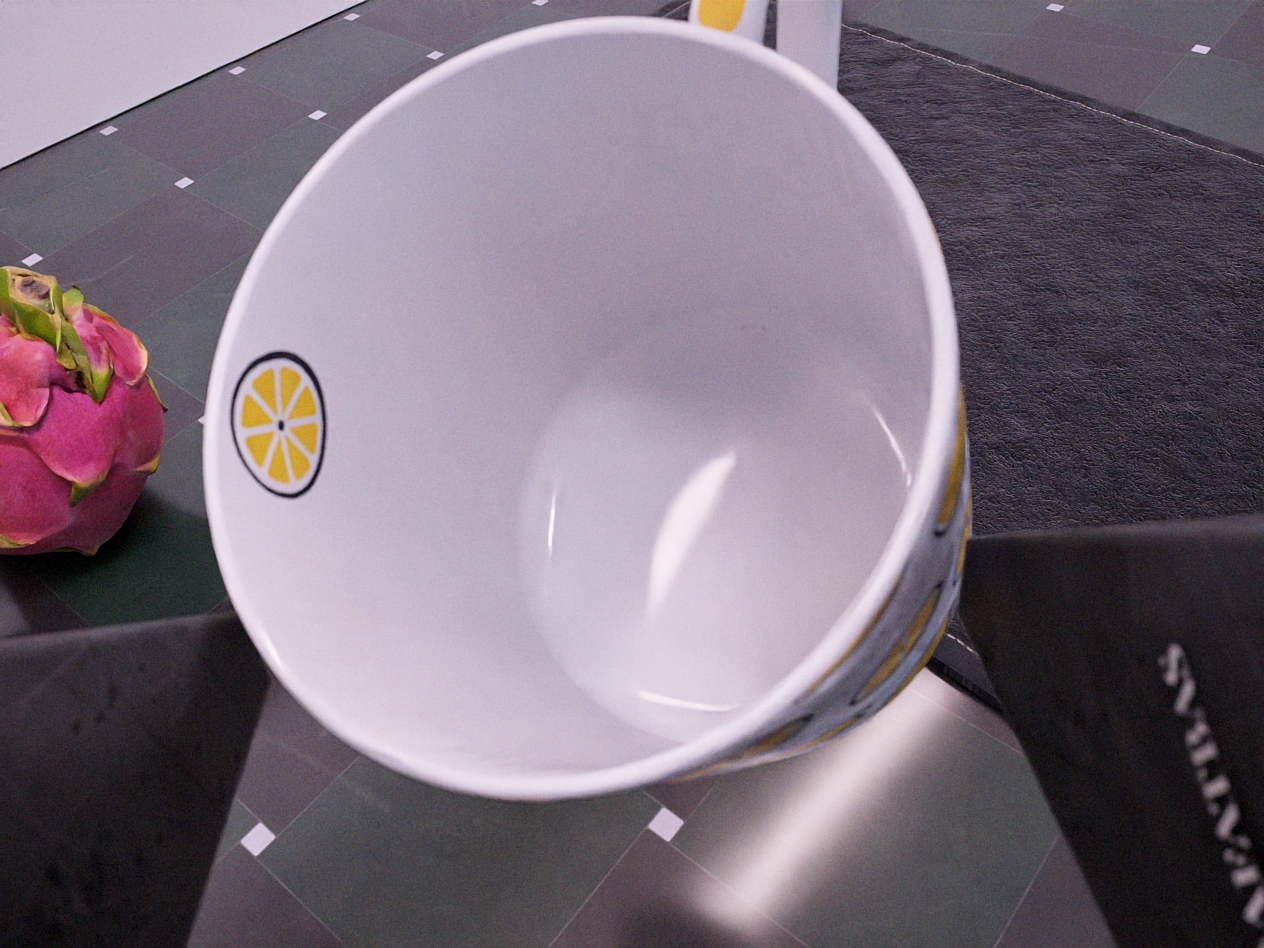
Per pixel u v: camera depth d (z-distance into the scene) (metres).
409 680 0.129
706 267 0.168
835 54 0.145
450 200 0.137
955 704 0.300
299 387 0.133
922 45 0.540
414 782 0.297
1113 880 0.089
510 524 0.185
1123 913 0.087
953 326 0.094
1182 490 0.338
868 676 0.115
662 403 0.189
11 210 0.510
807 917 0.264
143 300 0.455
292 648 0.113
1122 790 0.085
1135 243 0.422
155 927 0.092
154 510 0.373
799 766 0.291
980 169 0.464
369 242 0.134
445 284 0.149
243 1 0.582
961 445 0.106
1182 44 0.529
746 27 0.119
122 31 0.545
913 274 0.110
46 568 0.359
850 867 0.272
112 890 0.086
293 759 0.304
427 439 0.160
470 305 0.156
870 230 0.121
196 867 0.101
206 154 0.531
